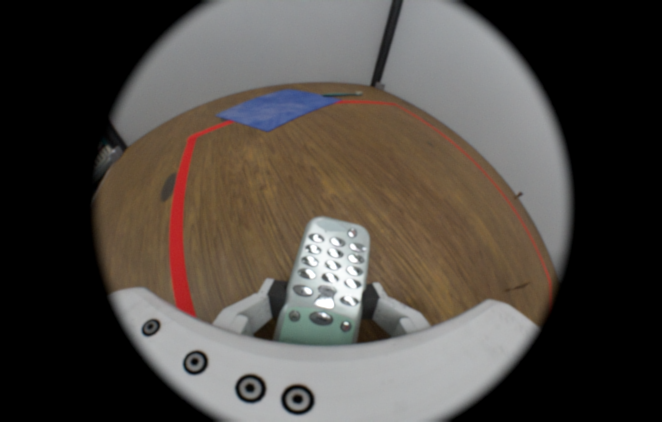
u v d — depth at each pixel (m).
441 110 0.428
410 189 0.159
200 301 0.066
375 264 0.104
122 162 0.121
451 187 0.180
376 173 0.165
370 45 0.410
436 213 0.144
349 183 0.149
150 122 0.193
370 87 0.585
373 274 0.100
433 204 0.151
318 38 0.320
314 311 0.063
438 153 0.240
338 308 0.066
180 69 0.161
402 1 0.184
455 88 0.325
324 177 0.149
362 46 0.406
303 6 0.187
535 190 0.193
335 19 0.264
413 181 0.169
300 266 0.076
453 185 0.185
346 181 0.150
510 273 0.103
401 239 0.119
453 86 0.326
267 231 0.108
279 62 0.346
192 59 0.165
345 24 0.293
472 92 0.277
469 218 0.149
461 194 0.176
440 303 0.087
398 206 0.141
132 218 0.076
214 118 0.223
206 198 0.115
